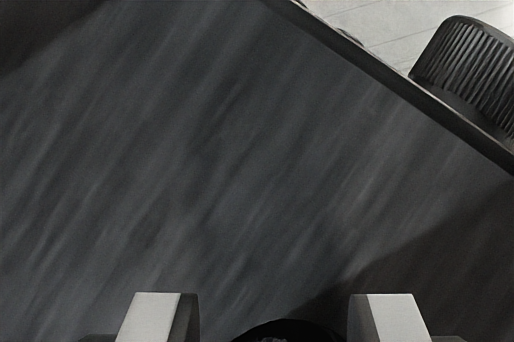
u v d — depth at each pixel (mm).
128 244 112
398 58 151
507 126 119
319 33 112
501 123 118
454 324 111
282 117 111
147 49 112
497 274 111
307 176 111
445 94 119
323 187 111
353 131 111
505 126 118
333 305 112
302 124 111
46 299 113
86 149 112
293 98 111
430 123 111
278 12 112
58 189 112
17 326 113
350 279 111
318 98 111
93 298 113
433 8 151
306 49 111
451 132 112
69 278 113
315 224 111
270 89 111
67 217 112
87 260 112
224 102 112
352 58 112
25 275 113
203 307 112
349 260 111
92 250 112
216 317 112
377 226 111
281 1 112
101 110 112
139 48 112
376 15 151
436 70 121
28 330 113
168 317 84
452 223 111
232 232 112
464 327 111
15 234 113
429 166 111
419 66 125
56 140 112
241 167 112
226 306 112
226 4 111
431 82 121
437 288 111
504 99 118
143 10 112
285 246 112
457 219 111
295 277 112
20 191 113
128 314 84
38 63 112
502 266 111
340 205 111
